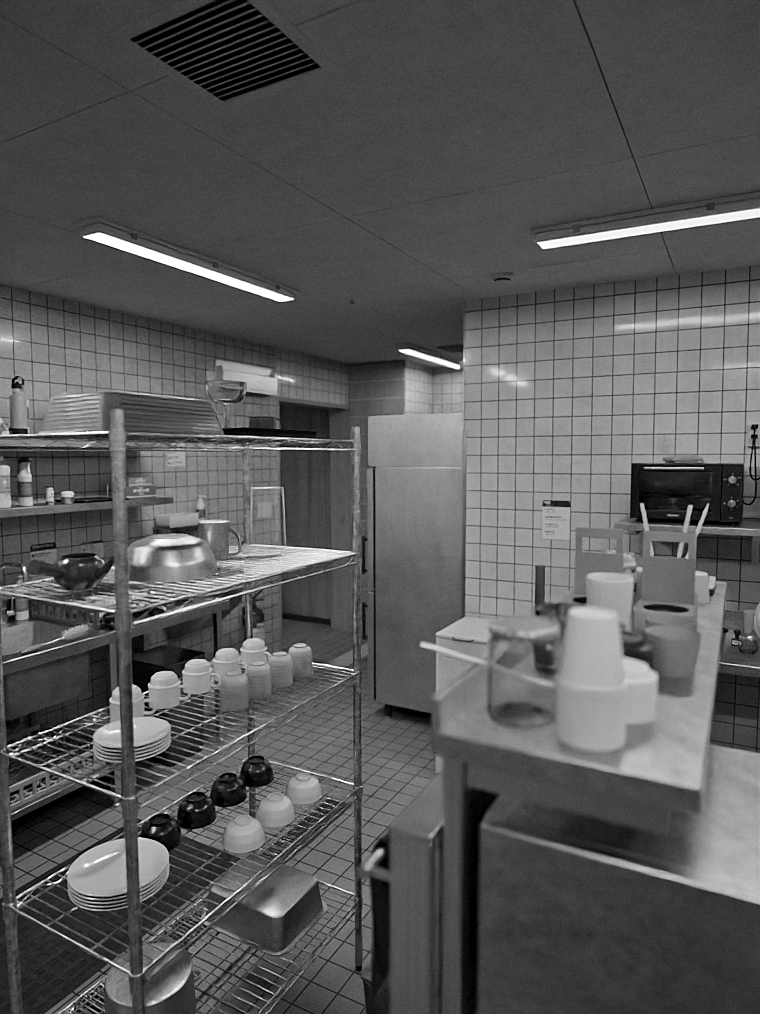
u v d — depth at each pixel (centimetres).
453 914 80.1
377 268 299.1
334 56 139.5
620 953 71.9
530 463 349.6
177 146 179.9
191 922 233.9
